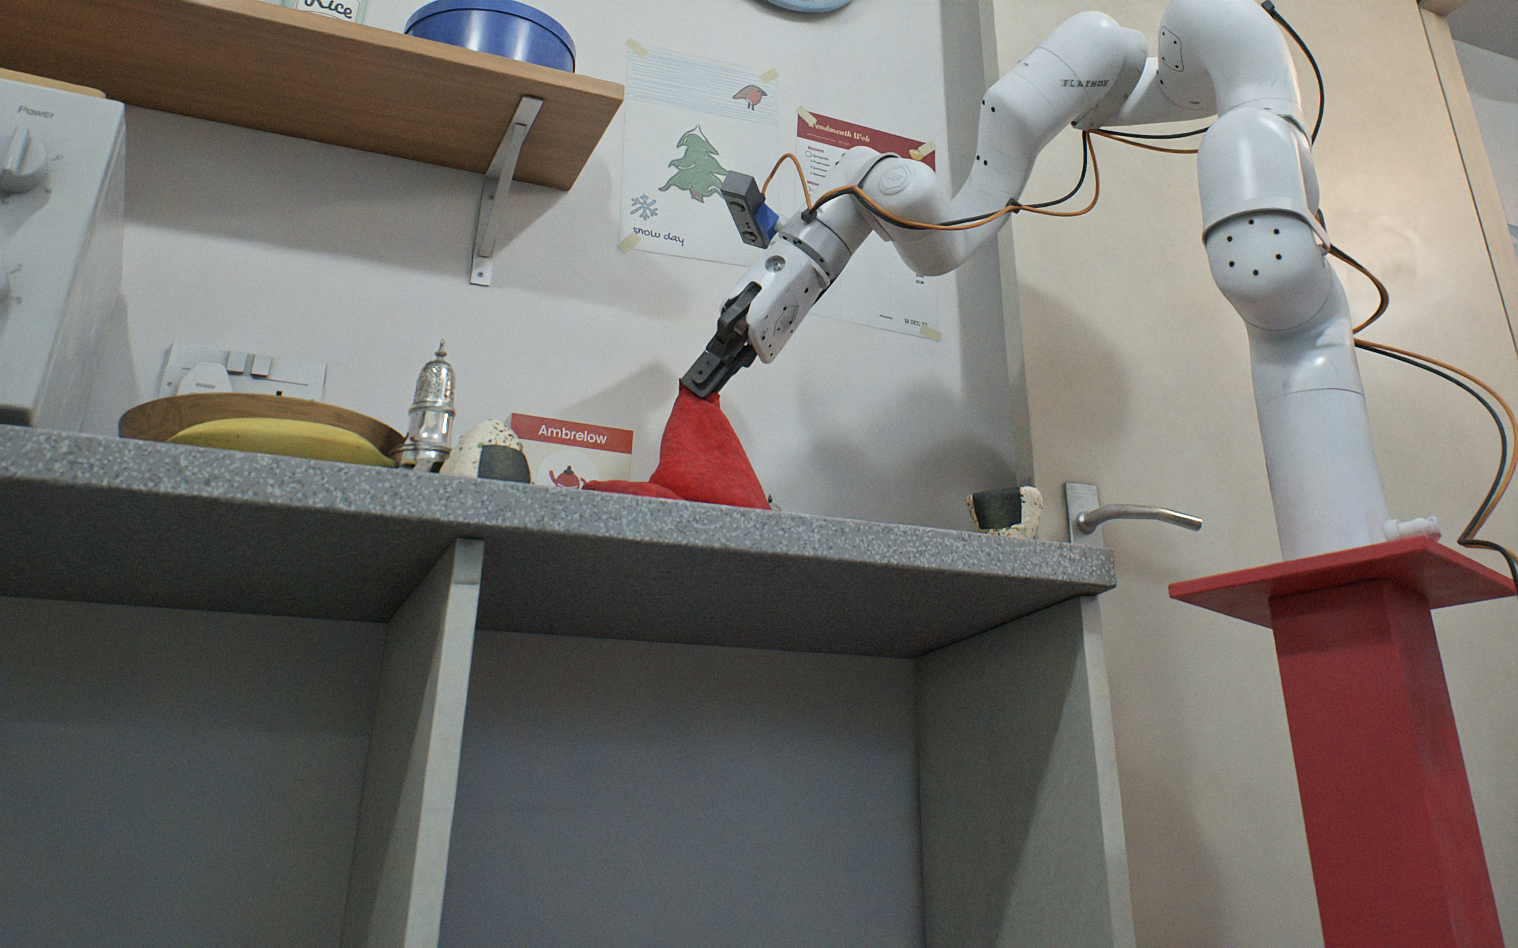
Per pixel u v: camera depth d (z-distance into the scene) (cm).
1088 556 123.6
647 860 130.1
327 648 126.6
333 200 147.3
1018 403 158.6
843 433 161.7
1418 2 235.1
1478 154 223.5
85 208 100.2
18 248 96.9
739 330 136.0
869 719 146.5
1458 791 104.1
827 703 145.3
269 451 99.1
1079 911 115.4
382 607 123.3
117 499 93.0
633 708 136.2
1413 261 196.4
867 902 137.4
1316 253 118.6
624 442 141.2
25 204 98.5
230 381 133.0
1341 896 100.3
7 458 89.4
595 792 131.0
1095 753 117.9
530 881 124.9
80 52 133.7
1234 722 147.7
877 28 195.5
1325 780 104.2
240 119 145.0
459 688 97.8
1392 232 197.5
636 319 156.8
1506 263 210.9
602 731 133.9
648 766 134.2
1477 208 214.3
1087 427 158.5
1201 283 177.0
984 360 176.0
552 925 124.0
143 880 112.2
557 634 135.3
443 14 143.8
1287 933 138.4
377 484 99.1
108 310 125.9
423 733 98.4
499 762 128.5
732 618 130.6
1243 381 171.9
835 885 136.8
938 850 137.6
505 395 145.6
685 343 158.1
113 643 119.2
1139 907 133.3
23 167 97.5
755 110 178.6
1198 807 141.1
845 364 166.4
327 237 145.1
